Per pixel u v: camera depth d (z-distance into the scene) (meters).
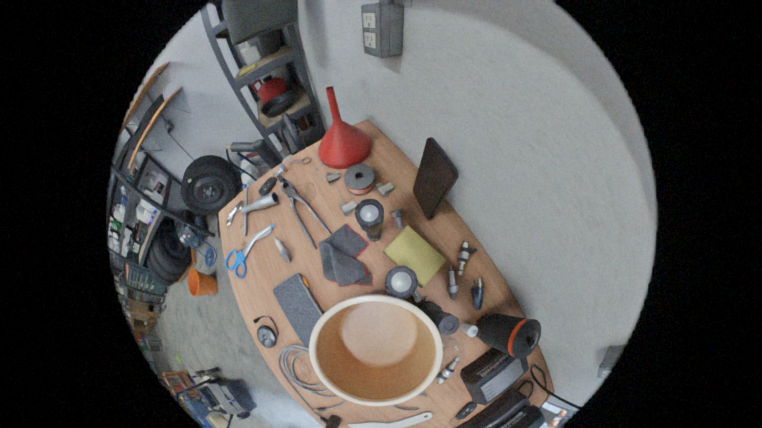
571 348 0.108
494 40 0.080
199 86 0.442
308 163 0.407
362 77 0.343
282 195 0.374
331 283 0.302
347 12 0.179
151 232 0.453
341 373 0.170
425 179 0.287
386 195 0.363
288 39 0.589
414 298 0.291
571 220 0.116
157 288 0.627
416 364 0.186
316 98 0.872
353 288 0.299
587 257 0.097
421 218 0.348
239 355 0.798
